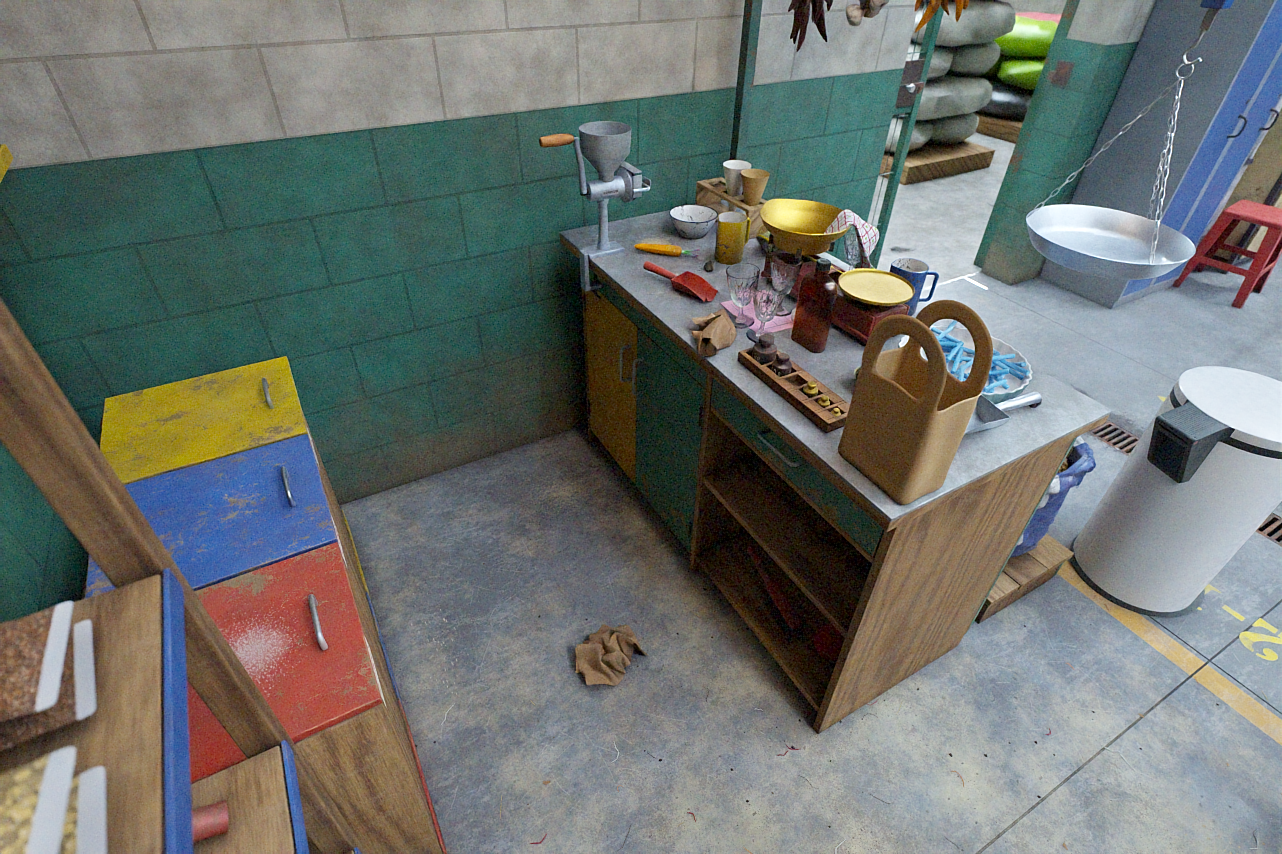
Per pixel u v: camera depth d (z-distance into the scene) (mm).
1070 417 1368
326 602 1189
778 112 2314
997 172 5355
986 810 1575
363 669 1089
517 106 1863
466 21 1684
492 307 2178
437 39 1675
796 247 1669
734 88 2175
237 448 1510
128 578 613
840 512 1348
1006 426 1340
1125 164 3297
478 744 1673
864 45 2338
